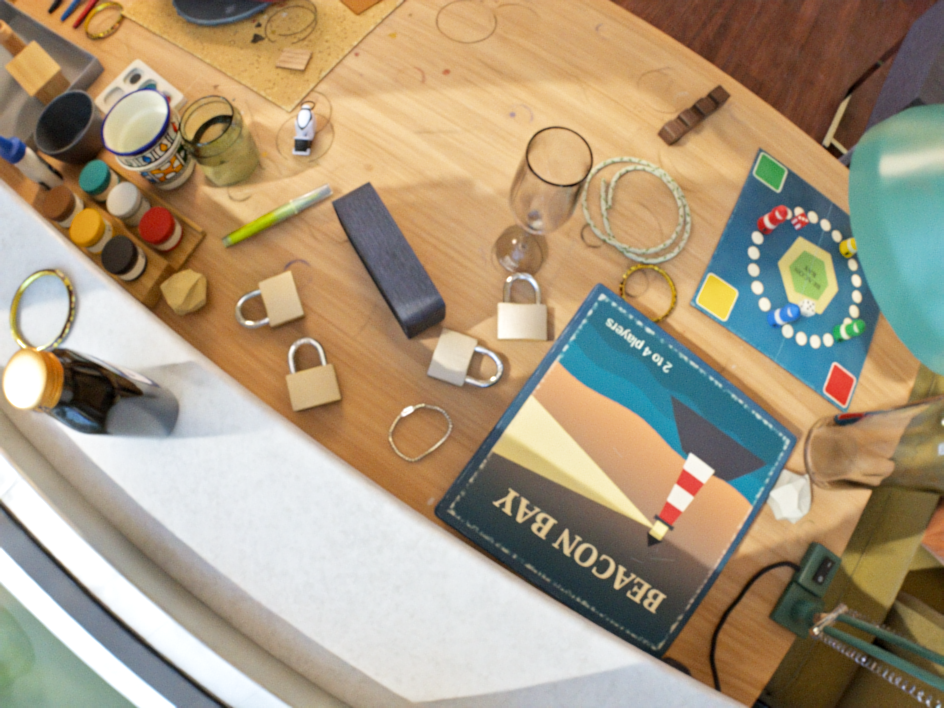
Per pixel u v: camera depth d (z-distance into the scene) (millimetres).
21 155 555
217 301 628
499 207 662
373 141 668
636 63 708
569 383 571
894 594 760
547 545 544
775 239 671
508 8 713
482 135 676
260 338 624
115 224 602
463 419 620
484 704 359
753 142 698
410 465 610
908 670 390
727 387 579
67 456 371
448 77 688
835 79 1614
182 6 665
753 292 657
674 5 1615
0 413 364
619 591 539
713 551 550
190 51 679
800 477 592
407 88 683
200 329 622
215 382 387
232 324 625
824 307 660
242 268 636
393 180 661
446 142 672
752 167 687
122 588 312
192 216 643
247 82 673
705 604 598
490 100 685
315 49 685
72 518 324
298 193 653
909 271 212
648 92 700
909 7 1712
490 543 542
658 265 660
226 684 306
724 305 652
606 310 585
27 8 689
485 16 708
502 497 550
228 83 675
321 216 650
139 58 678
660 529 551
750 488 562
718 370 643
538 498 551
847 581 774
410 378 625
